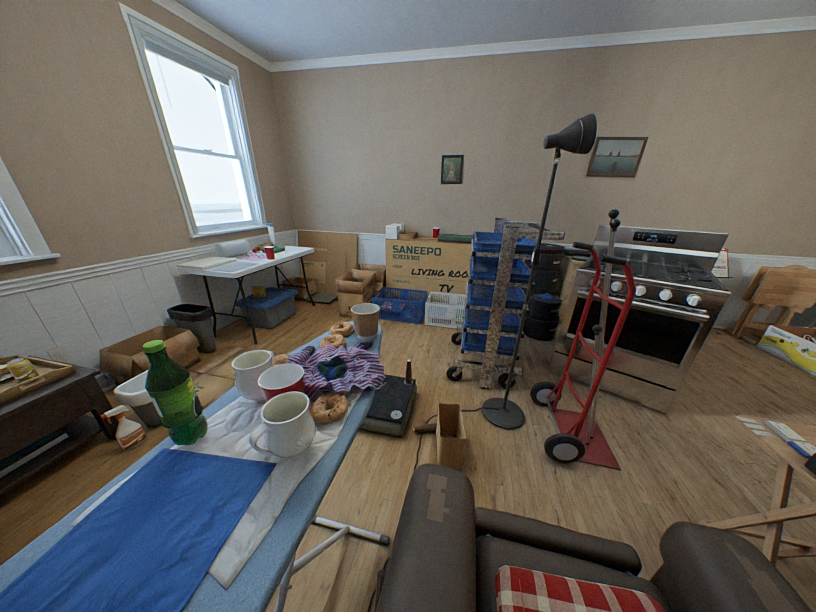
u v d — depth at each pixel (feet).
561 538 2.615
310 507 1.444
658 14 6.996
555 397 5.890
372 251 12.302
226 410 2.063
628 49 7.999
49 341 5.556
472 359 7.923
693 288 5.119
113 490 1.495
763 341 8.838
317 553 2.857
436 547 2.013
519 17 7.241
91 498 1.458
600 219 9.850
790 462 2.579
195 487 1.519
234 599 1.109
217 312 8.503
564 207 9.957
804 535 3.896
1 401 3.918
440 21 7.486
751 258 9.235
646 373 6.017
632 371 6.177
